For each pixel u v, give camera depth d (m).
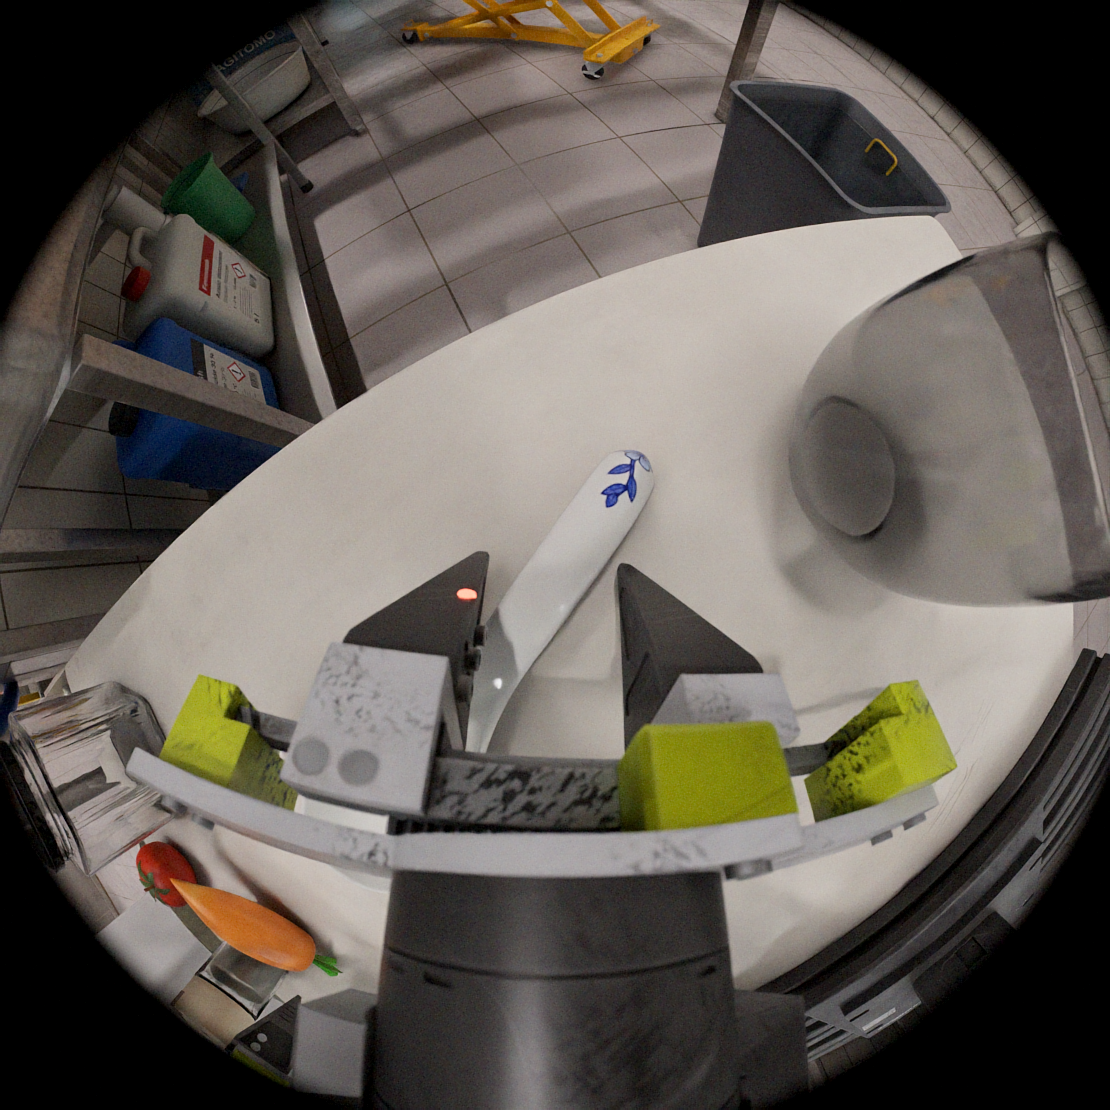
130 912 0.451
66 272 0.100
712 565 0.153
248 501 0.164
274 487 0.163
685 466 0.153
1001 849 0.103
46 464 0.268
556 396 0.154
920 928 0.109
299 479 0.162
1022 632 0.142
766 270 0.146
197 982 0.105
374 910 0.170
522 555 0.157
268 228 0.553
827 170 0.462
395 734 0.056
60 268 0.093
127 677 0.176
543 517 0.156
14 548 0.178
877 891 0.153
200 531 0.166
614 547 0.121
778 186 0.402
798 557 0.151
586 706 0.158
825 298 0.145
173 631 0.170
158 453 0.330
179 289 0.320
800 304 0.146
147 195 0.445
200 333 0.413
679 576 0.154
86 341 0.132
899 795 0.052
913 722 0.058
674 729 0.052
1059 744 0.115
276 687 0.166
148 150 0.354
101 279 0.356
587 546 0.118
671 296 0.150
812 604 0.151
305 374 0.556
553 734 0.159
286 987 0.186
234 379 0.446
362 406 0.159
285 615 0.164
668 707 0.076
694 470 0.152
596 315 0.152
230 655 0.168
